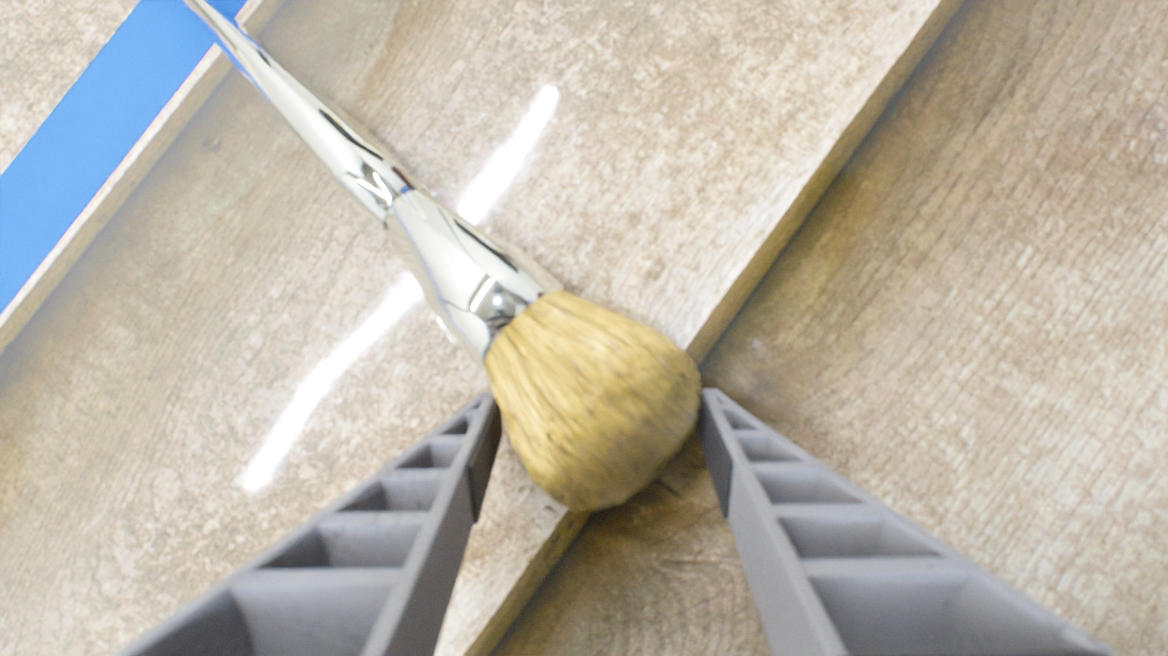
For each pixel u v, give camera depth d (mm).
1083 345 138
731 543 137
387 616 65
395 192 128
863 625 75
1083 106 143
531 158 148
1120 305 139
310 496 142
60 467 145
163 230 150
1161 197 141
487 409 120
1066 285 140
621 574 137
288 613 73
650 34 150
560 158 147
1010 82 145
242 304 147
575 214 146
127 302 148
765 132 146
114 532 143
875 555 86
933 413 138
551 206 146
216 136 151
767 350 141
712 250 144
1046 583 134
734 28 149
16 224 151
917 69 146
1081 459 136
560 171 147
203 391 145
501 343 114
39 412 146
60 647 141
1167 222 140
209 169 151
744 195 145
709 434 116
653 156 146
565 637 136
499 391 115
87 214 151
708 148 146
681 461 139
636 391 102
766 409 140
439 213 125
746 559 92
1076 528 134
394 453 142
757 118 146
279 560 77
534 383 106
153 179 151
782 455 104
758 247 143
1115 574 133
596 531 138
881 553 85
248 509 142
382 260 147
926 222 142
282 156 150
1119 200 141
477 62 151
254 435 144
